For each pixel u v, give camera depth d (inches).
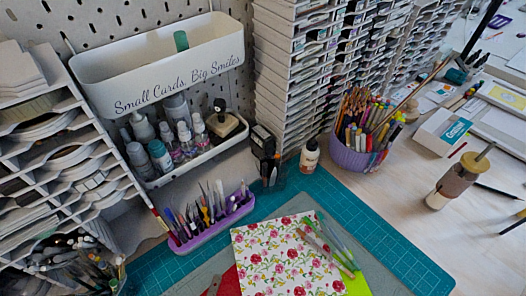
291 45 18.78
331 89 26.65
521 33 45.65
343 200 25.87
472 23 49.17
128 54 17.22
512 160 29.00
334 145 27.23
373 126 26.93
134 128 19.45
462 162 20.46
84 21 14.85
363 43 24.67
